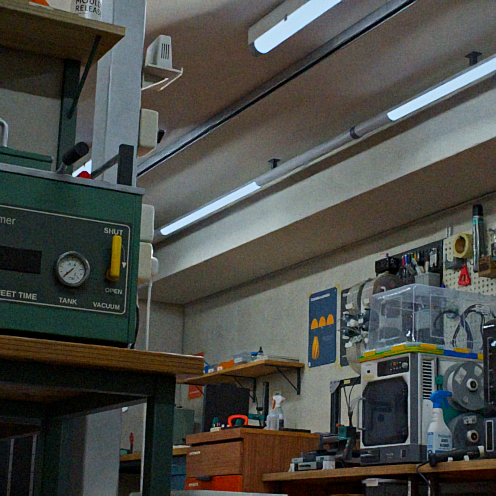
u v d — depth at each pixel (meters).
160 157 5.941
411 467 4.687
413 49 4.636
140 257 2.549
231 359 7.525
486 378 4.967
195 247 7.082
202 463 6.031
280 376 6.933
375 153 5.452
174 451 6.509
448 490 5.401
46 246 1.786
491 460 4.274
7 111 2.437
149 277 2.551
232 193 6.361
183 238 7.259
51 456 2.273
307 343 6.712
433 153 5.046
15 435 2.848
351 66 4.822
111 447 2.433
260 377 7.148
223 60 4.806
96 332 1.796
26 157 2.110
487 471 4.437
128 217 1.860
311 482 5.694
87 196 1.834
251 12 4.360
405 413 4.808
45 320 1.762
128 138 2.596
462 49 4.621
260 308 7.276
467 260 5.485
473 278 5.427
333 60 4.768
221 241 6.774
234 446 5.748
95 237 1.826
